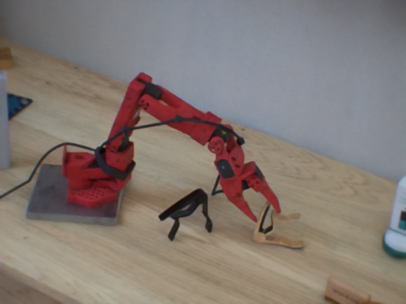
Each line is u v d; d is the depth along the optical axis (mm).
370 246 1705
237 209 1778
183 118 1594
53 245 1657
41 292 1591
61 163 1874
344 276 1631
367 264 1662
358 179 1886
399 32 1766
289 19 1884
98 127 1996
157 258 1643
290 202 1806
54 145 1928
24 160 1876
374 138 1893
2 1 2301
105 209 1726
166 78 2122
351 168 1918
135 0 2076
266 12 1906
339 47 1849
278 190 1838
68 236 1680
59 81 2154
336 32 1839
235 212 1769
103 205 1736
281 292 1586
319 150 1978
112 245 1666
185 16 2020
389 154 1889
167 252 1658
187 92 2106
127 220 1730
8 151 1829
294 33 1891
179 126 1610
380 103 1852
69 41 2236
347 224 1757
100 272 1603
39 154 1897
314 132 1965
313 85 1918
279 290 1590
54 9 2219
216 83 2051
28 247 1648
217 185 1668
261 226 1682
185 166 1890
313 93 1926
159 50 2098
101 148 1696
